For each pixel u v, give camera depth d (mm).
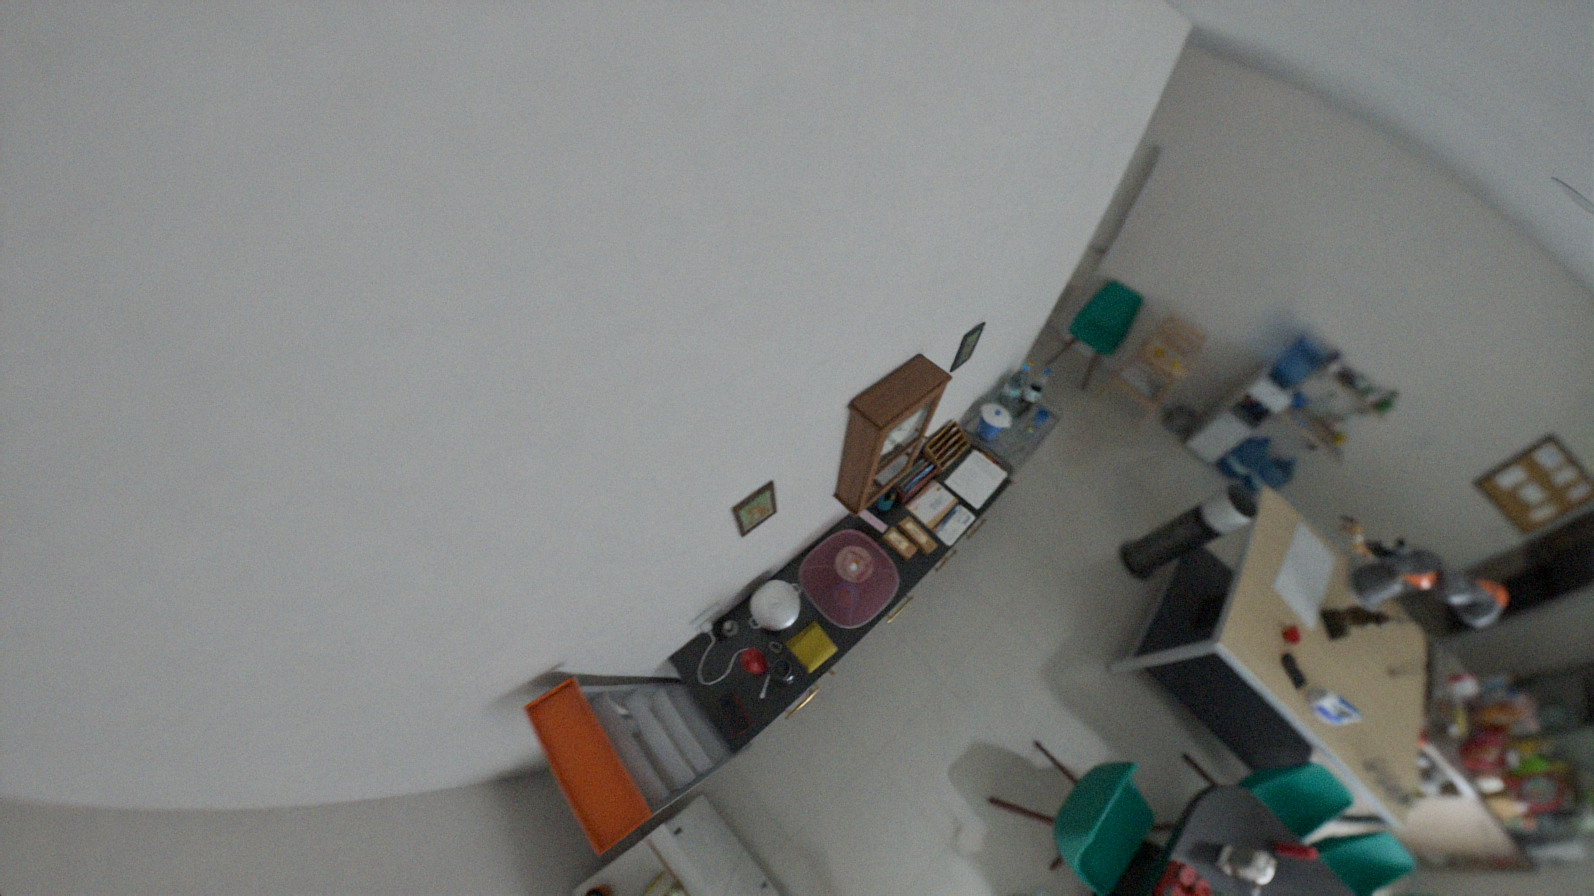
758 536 1263
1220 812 1121
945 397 1705
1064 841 1233
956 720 2029
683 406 643
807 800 1803
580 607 815
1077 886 1484
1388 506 2056
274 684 360
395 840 649
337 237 223
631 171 357
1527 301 893
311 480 302
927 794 1813
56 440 108
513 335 383
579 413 509
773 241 542
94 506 144
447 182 258
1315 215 1803
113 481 154
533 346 407
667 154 369
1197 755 1797
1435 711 1051
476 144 255
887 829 1719
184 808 284
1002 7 479
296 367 247
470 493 459
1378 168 1360
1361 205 1542
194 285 161
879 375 1085
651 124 338
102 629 164
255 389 228
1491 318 1113
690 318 536
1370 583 1404
